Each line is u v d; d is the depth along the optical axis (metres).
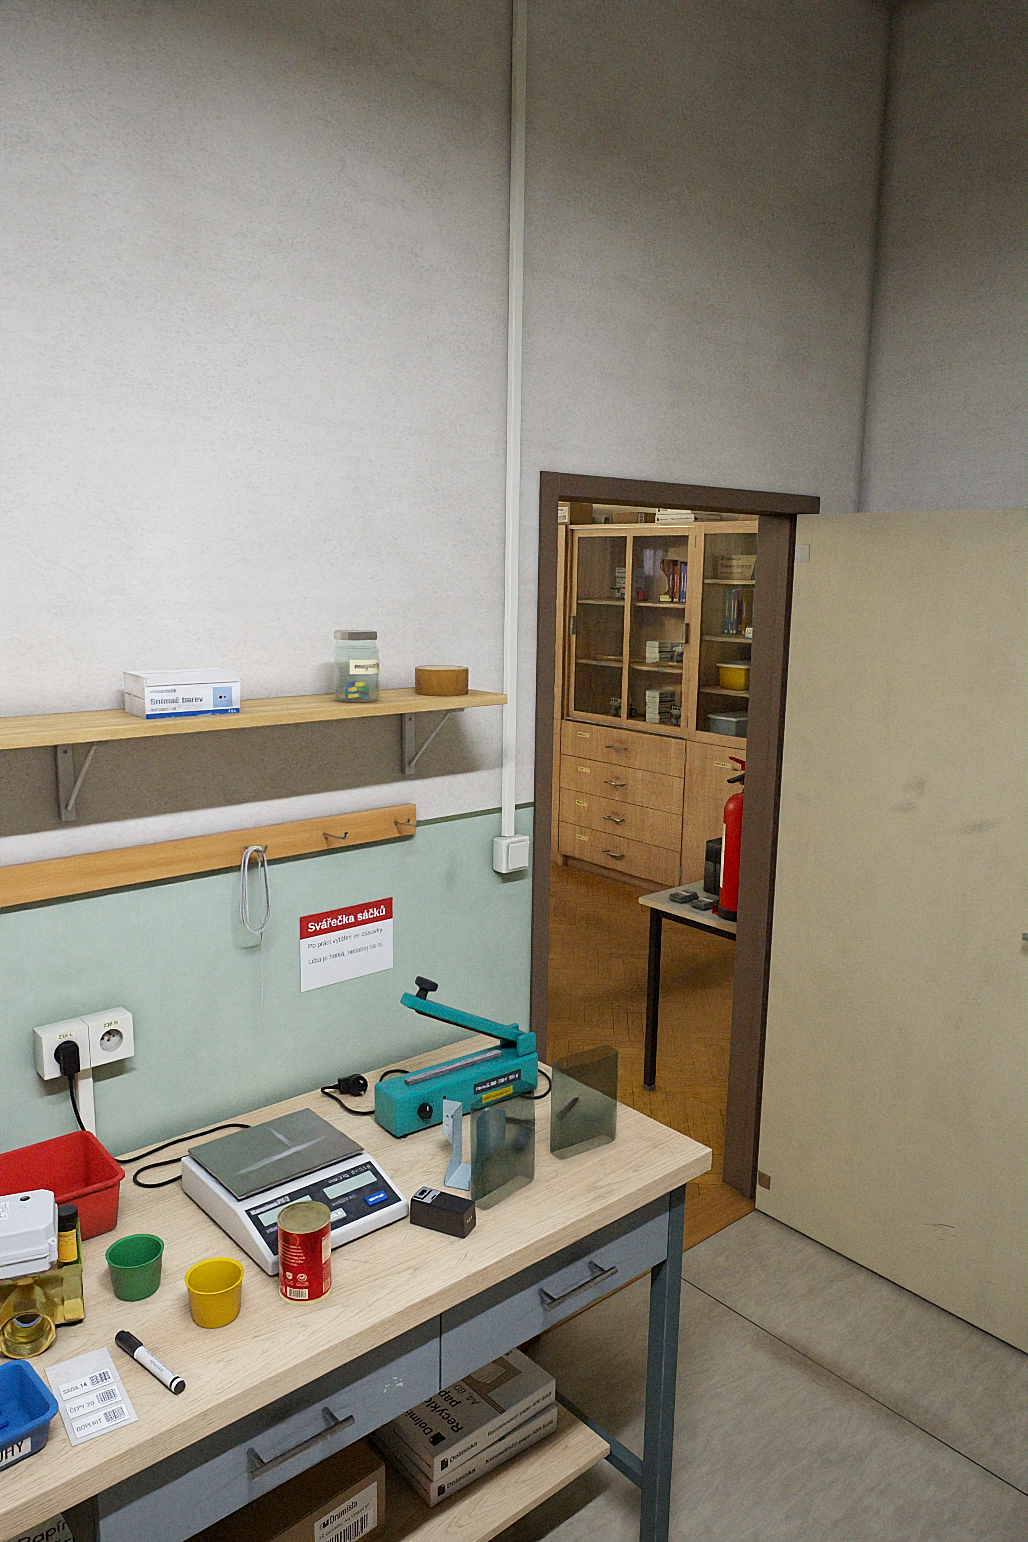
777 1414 2.459
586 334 2.319
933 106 2.789
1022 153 2.639
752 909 3.194
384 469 2.044
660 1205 1.902
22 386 1.617
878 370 2.982
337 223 1.908
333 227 1.905
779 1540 2.136
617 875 6.666
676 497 2.563
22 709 1.684
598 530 6.453
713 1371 2.590
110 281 1.676
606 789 6.573
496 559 2.250
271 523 1.911
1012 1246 2.651
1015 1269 2.652
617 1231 1.834
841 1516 2.192
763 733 3.098
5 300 1.584
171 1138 1.958
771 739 3.063
